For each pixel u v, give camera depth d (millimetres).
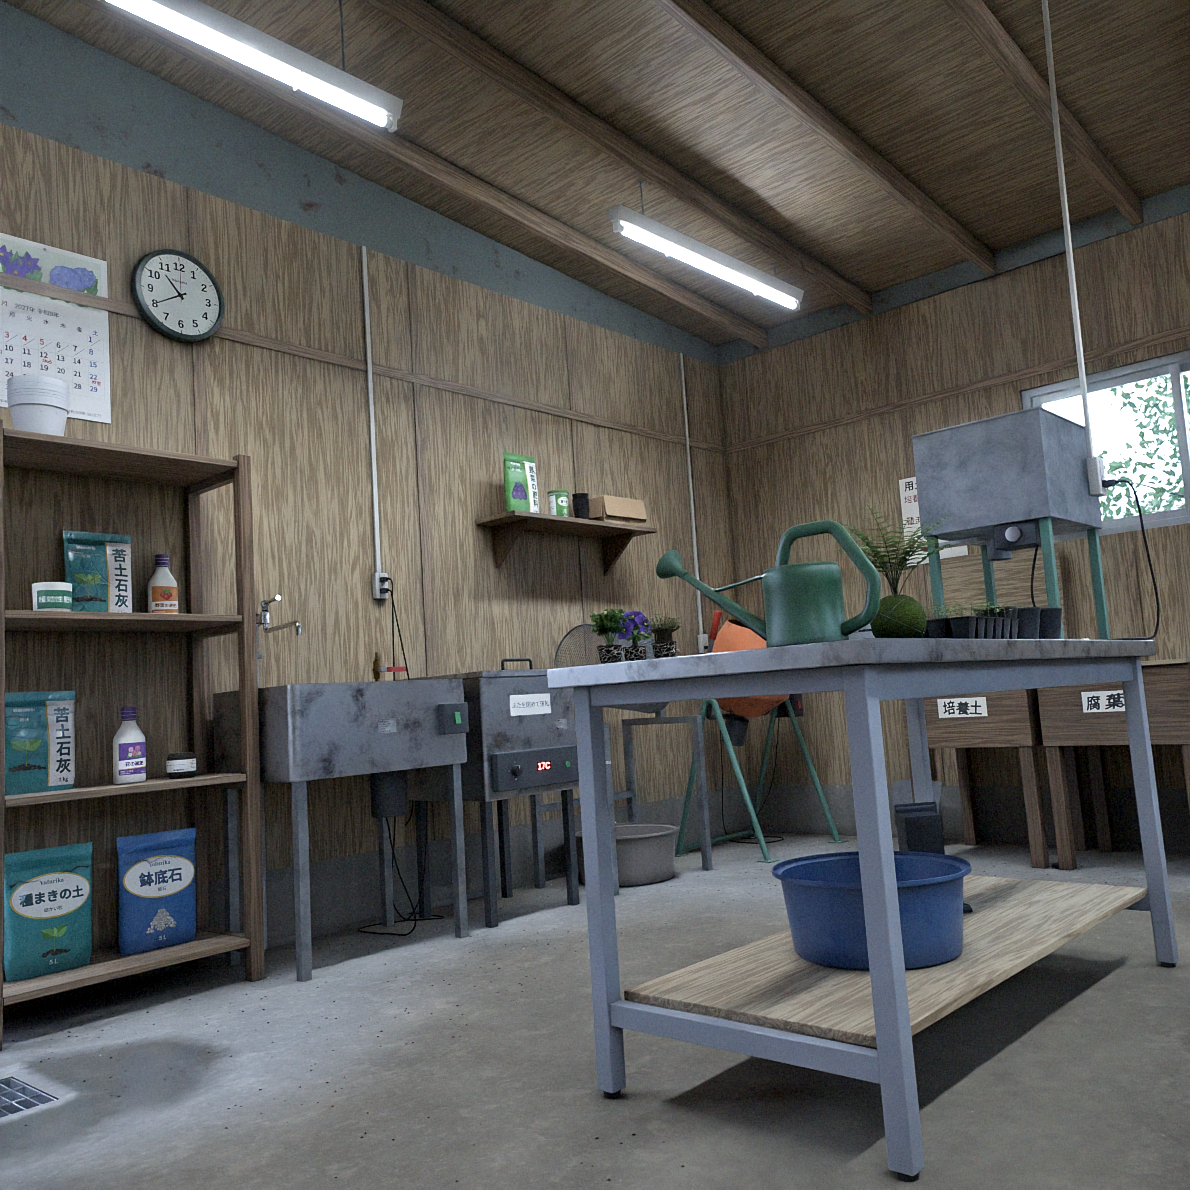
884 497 5124
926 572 4966
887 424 5128
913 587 5008
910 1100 1573
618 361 5173
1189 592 4227
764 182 4199
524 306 4720
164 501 3359
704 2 3216
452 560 4232
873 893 1606
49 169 3237
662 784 5045
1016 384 4715
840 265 4908
